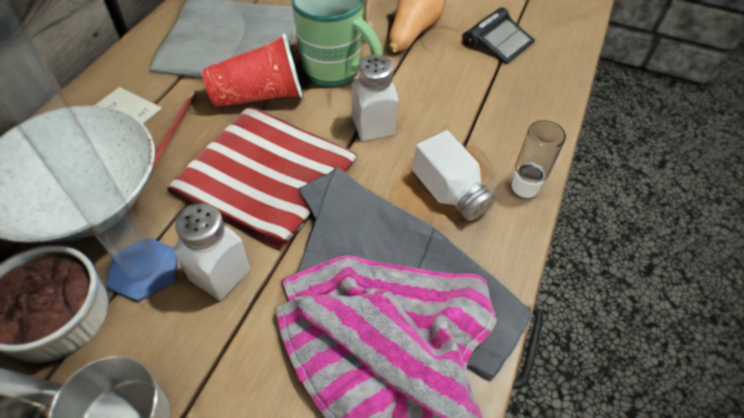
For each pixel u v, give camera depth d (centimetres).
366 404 44.1
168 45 74.5
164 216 57.9
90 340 49.4
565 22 81.1
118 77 71.1
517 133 66.8
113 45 75.1
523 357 139.0
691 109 197.4
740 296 151.3
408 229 56.0
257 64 63.9
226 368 48.1
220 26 77.4
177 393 46.7
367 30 63.8
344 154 62.4
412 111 68.6
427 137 66.0
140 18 80.4
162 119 66.6
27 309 46.7
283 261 54.9
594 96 200.3
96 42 74.1
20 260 49.8
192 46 74.2
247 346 49.4
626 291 151.3
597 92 201.7
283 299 52.4
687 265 157.0
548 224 58.6
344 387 45.1
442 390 43.2
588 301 149.1
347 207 57.9
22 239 48.1
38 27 65.1
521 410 130.9
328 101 69.4
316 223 56.9
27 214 55.2
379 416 43.6
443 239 55.3
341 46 65.6
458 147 58.3
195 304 51.8
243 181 60.1
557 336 142.7
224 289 51.2
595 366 138.0
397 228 56.2
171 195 59.6
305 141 63.8
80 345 48.5
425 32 78.7
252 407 46.2
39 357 46.6
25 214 55.1
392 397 44.8
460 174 56.4
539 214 59.3
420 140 65.6
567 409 131.3
